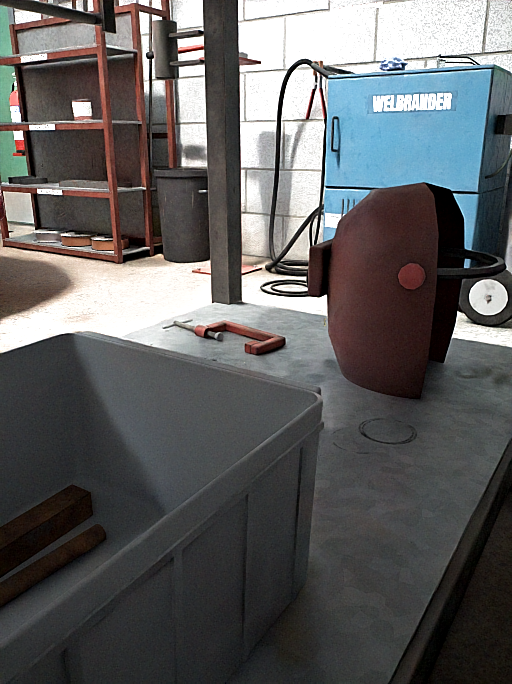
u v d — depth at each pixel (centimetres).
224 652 35.7
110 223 323.1
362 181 206.2
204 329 103.1
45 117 328.2
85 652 24.5
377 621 42.1
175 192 281.4
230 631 35.8
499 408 75.9
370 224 74.5
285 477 37.8
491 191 200.8
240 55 249.2
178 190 280.8
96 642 25.0
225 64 109.7
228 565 33.7
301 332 106.6
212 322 112.7
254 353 94.9
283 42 268.7
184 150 316.5
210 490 30.2
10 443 51.6
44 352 53.3
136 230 313.7
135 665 27.9
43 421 54.3
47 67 316.6
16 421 51.8
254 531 35.6
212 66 111.0
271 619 40.9
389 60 196.5
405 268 70.4
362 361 79.5
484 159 184.2
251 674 38.0
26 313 207.0
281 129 281.3
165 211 287.6
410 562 48.1
